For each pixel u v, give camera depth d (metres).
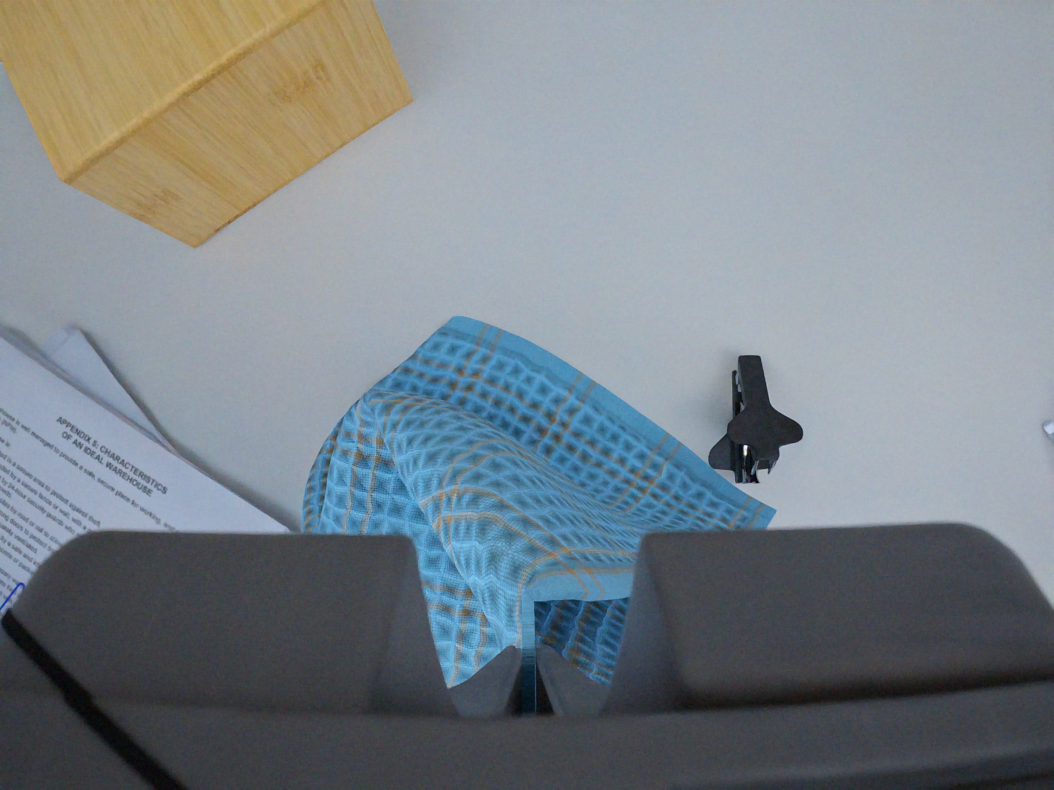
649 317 0.405
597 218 0.409
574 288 0.407
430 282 0.410
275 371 0.411
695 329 0.404
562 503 0.225
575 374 0.403
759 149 0.408
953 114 0.405
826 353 0.401
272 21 0.286
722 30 0.411
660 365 0.404
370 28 0.325
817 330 0.402
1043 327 0.398
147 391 0.413
